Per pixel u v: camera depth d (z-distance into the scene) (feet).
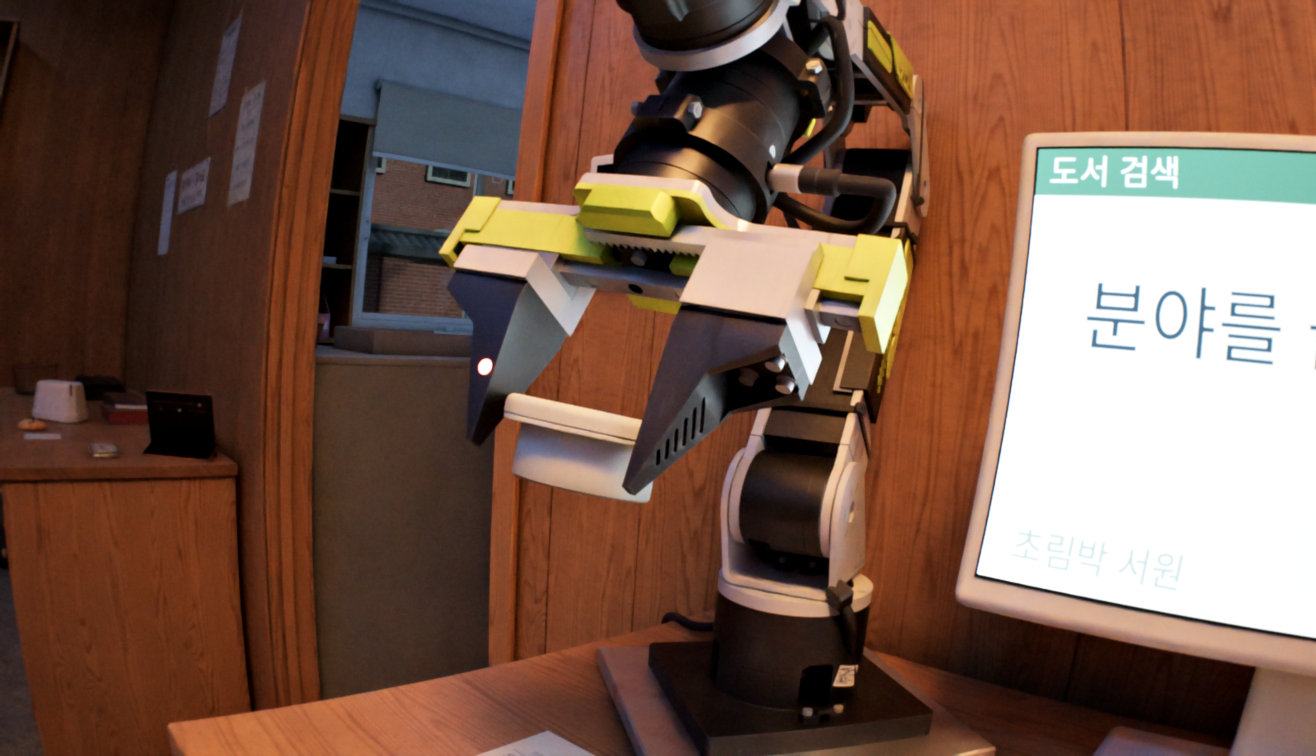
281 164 5.180
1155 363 1.202
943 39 2.012
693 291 0.892
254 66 6.051
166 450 5.542
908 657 2.055
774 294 0.855
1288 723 1.055
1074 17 1.756
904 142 2.101
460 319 14.800
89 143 9.284
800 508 1.457
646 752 1.373
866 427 1.620
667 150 0.992
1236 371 1.103
